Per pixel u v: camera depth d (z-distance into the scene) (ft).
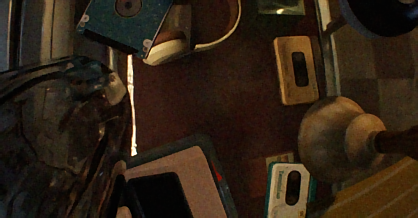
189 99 2.390
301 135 0.811
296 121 2.452
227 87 2.420
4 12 1.257
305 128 0.807
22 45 0.804
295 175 1.546
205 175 0.657
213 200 0.655
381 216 0.828
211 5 2.452
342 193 0.826
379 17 0.712
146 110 2.356
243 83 2.433
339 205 0.817
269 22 2.054
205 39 2.429
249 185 2.321
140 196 0.667
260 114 2.430
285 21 2.037
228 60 2.435
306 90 1.587
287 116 2.448
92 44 3.872
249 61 2.449
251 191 2.318
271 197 1.537
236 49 2.446
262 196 2.392
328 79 2.487
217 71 2.422
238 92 2.425
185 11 2.042
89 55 3.860
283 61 1.584
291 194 1.538
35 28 0.880
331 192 2.422
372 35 0.866
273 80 2.456
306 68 1.593
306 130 0.804
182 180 0.650
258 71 2.450
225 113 2.407
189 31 2.036
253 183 2.323
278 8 1.901
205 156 0.686
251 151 2.406
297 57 1.593
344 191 0.827
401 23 0.700
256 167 2.332
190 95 2.392
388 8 0.687
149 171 0.660
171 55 1.468
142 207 0.667
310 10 2.528
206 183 0.656
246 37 2.413
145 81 2.369
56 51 0.883
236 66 2.437
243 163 2.395
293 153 2.364
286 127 2.442
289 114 2.451
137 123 2.345
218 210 0.655
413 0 0.687
